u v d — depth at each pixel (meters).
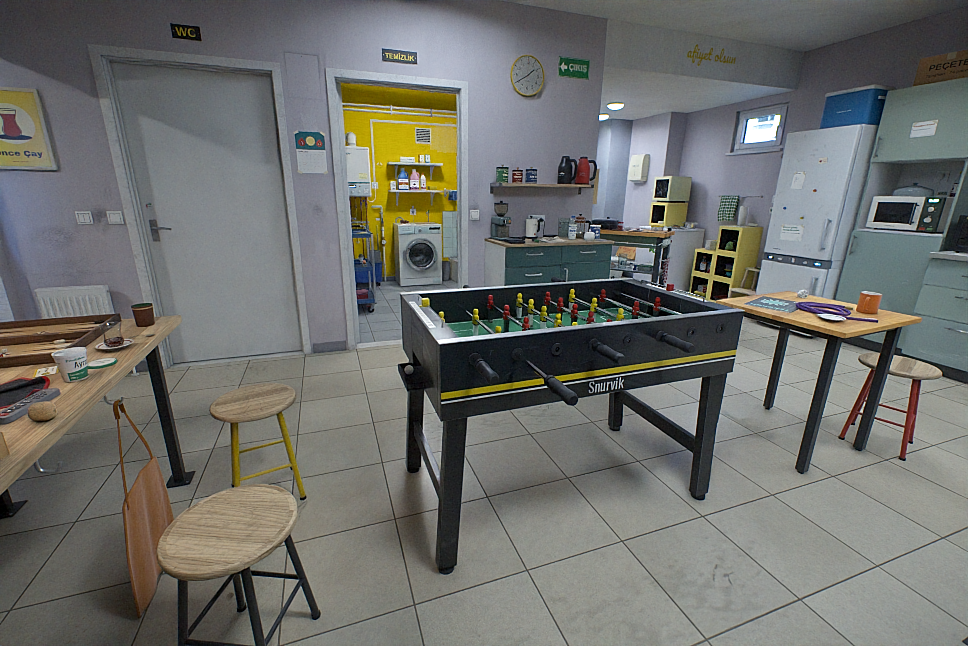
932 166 3.535
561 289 2.098
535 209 3.866
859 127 3.477
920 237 3.325
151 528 1.448
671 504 1.864
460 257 3.773
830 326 1.889
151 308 1.754
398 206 6.155
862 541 1.676
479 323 1.646
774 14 3.499
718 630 1.328
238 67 2.859
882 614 1.384
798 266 4.014
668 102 5.186
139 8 2.624
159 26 2.677
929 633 1.326
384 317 4.561
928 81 3.257
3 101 2.525
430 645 1.274
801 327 2.006
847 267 3.809
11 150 2.593
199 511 1.157
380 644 1.275
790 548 1.639
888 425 2.525
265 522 1.121
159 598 1.411
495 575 1.509
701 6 3.365
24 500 1.835
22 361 1.347
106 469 2.053
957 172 3.400
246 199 3.154
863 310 2.101
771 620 1.361
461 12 3.230
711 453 1.835
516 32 3.402
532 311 1.840
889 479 2.044
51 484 1.945
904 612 1.392
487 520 1.761
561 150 3.798
